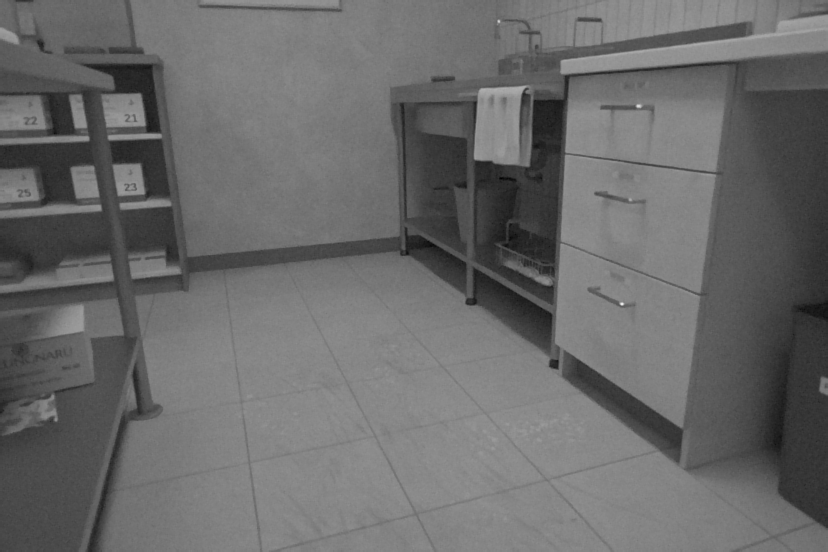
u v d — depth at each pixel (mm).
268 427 1466
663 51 1135
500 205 2384
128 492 1227
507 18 2530
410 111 3004
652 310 1278
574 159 1487
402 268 2844
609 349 1439
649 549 1045
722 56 1009
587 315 1511
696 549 1043
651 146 1223
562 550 1047
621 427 1435
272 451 1364
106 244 2684
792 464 1133
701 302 1151
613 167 1347
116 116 2338
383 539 1082
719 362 1212
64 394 1180
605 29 2238
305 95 2807
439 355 1863
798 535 1071
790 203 1159
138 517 1152
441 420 1483
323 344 1965
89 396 1170
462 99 2083
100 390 1194
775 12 1576
